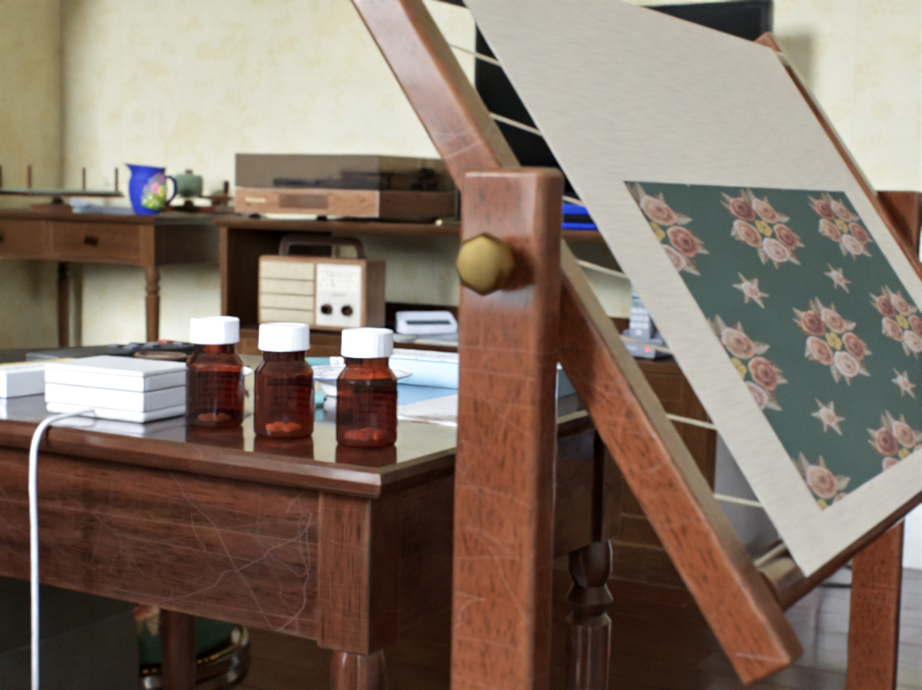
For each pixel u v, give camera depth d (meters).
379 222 3.328
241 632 2.210
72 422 1.036
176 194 3.744
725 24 3.072
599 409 0.616
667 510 0.604
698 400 2.893
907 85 3.113
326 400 1.141
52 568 1.065
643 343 0.650
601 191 0.700
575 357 0.619
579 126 0.726
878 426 0.837
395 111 3.749
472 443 0.616
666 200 0.766
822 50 3.196
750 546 3.118
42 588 1.525
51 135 4.293
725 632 0.595
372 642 0.929
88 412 1.052
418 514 0.980
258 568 0.970
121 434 0.991
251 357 1.462
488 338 0.608
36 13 4.209
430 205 3.462
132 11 4.156
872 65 3.146
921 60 3.094
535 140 3.348
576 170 0.690
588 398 0.618
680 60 0.940
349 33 3.800
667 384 2.923
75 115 4.295
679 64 0.933
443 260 3.714
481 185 0.604
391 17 0.651
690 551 0.600
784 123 1.067
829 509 0.703
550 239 0.599
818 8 3.193
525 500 0.606
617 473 1.260
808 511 0.681
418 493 0.978
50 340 4.347
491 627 0.619
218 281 4.079
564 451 1.176
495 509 0.613
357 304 3.338
